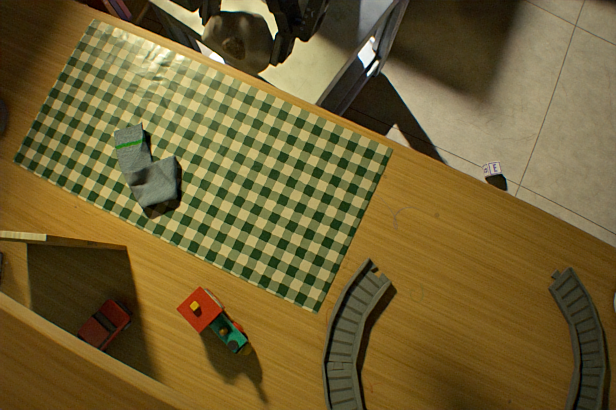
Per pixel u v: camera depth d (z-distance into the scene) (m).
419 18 1.377
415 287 0.681
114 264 0.689
